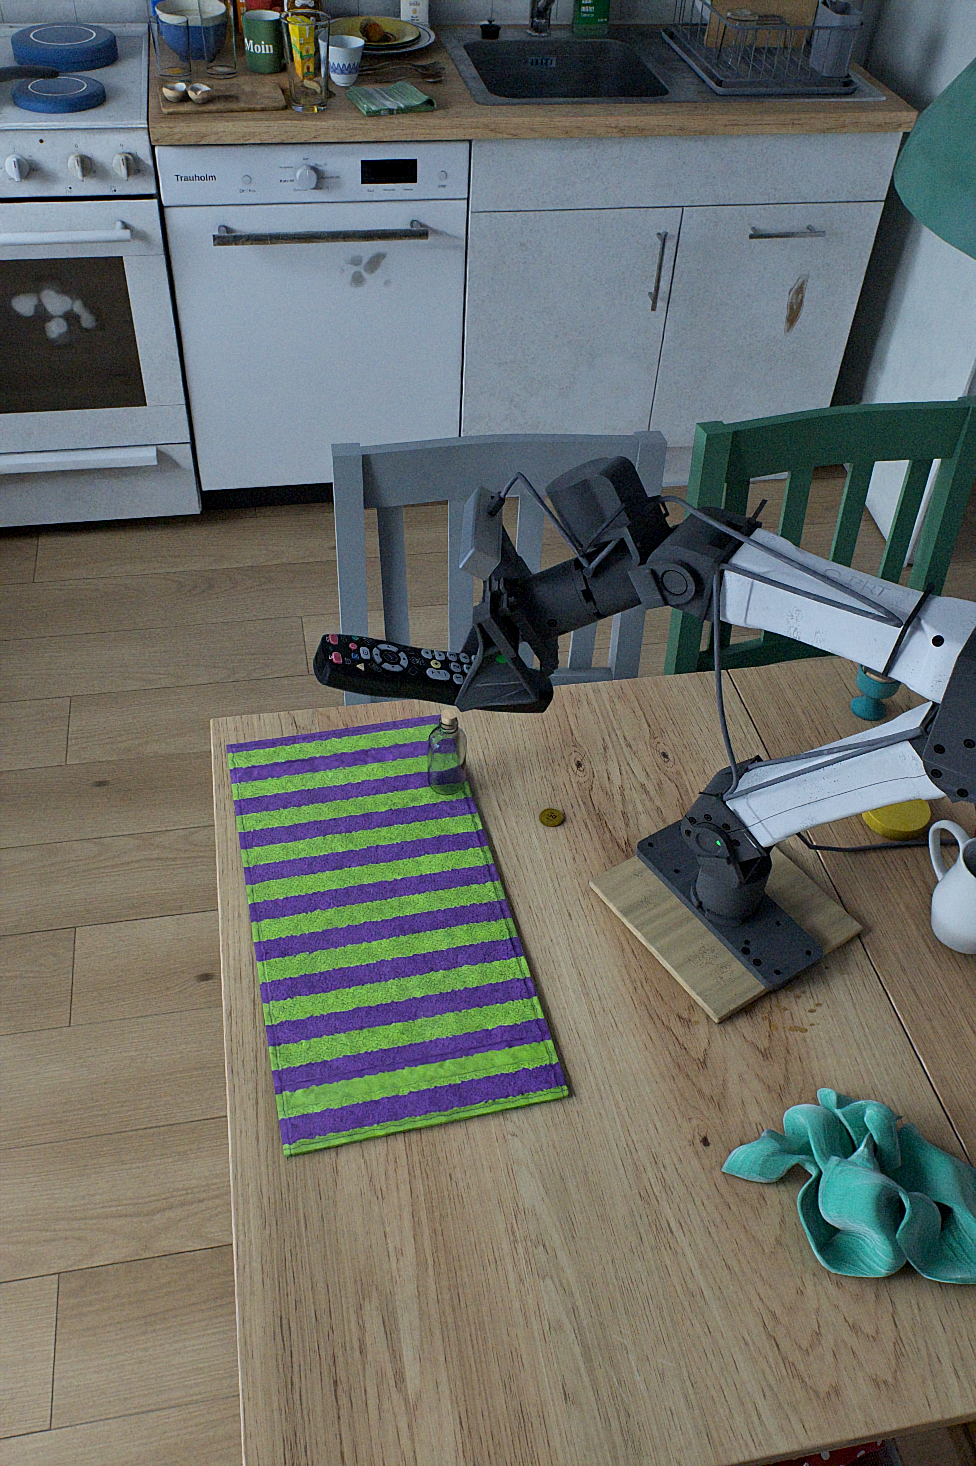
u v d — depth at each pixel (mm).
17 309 2417
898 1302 929
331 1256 934
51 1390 1540
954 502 1669
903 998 1126
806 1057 1077
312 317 2553
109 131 2233
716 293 2681
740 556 919
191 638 2588
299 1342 888
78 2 2585
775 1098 1047
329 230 2435
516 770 1312
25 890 2096
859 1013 1113
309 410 2700
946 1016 1115
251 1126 1006
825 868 1236
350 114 2291
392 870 1200
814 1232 958
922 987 1136
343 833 1231
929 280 2685
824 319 2776
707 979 1120
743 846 1075
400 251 2491
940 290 2637
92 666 2510
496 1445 846
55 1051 1879
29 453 2638
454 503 1518
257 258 2446
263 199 2366
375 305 2561
